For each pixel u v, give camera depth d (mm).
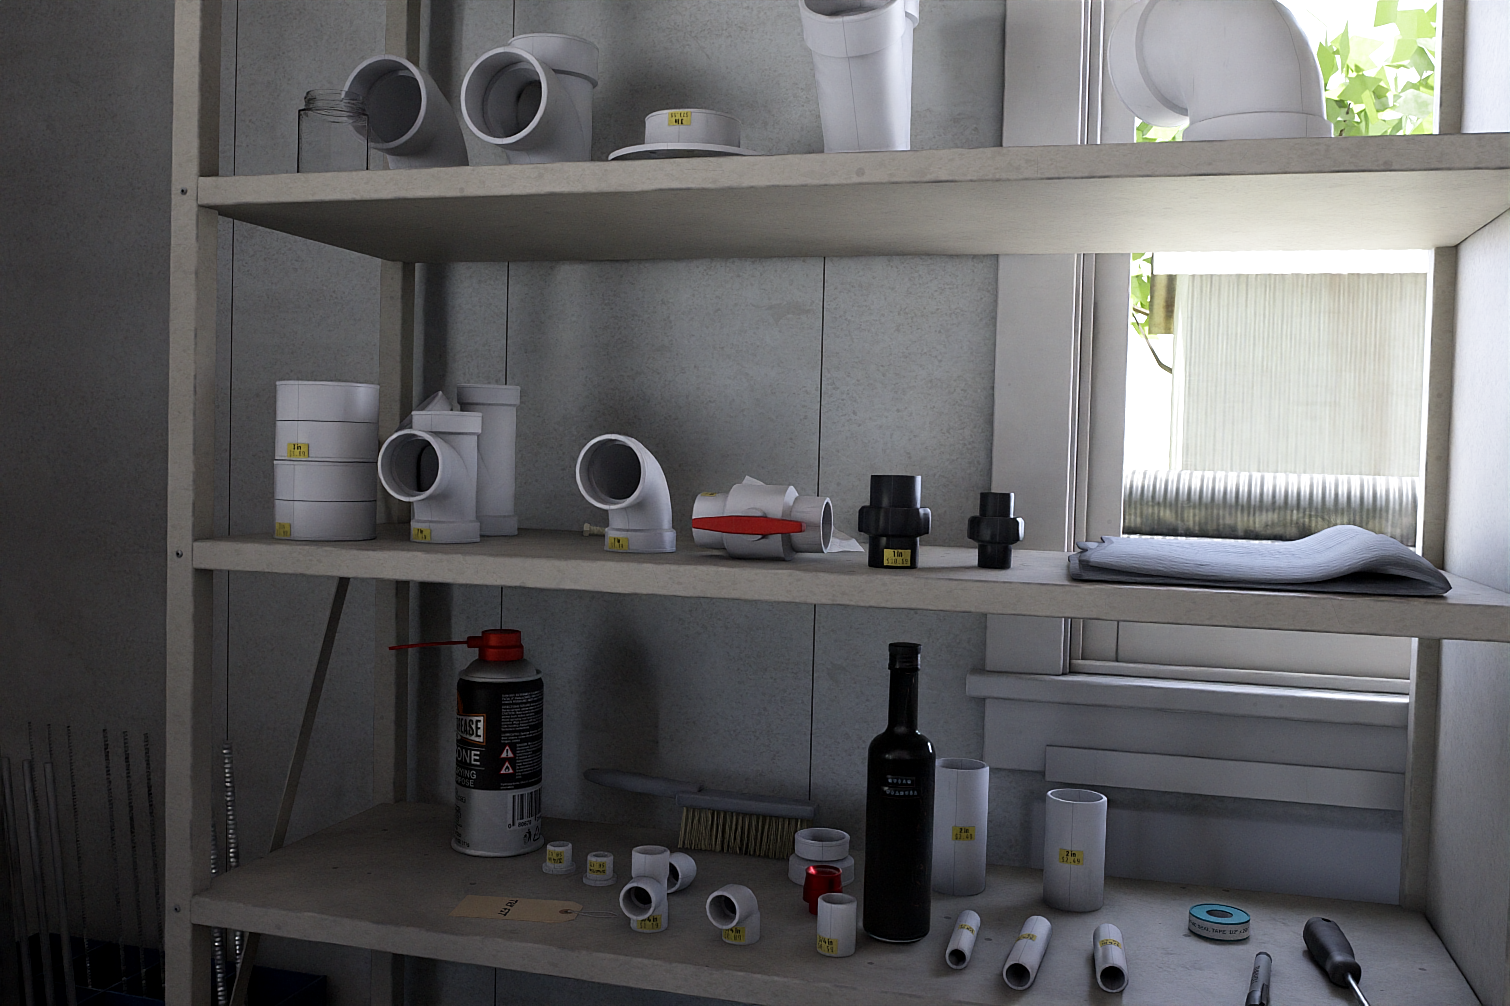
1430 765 1353
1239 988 1150
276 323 1784
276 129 1776
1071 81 1482
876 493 1187
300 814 1796
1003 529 1199
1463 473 1272
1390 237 1290
